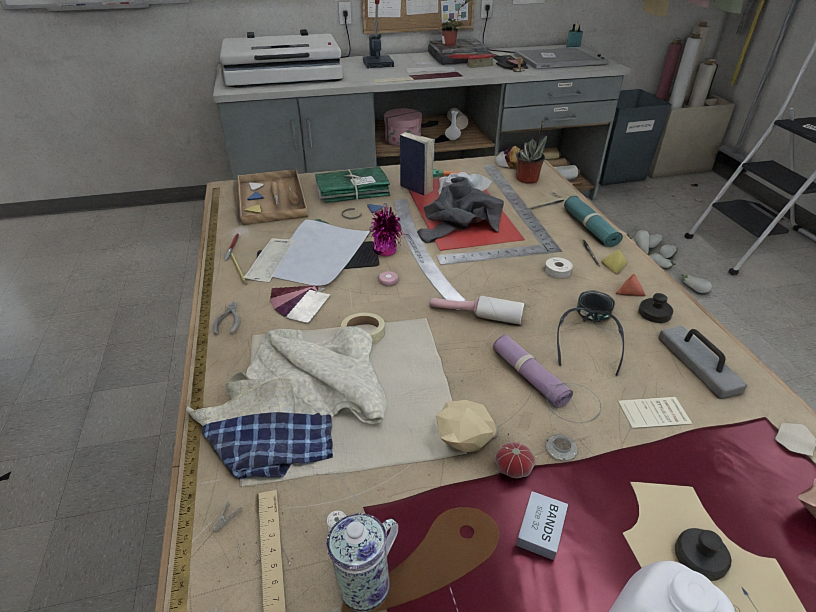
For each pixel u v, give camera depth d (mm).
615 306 1354
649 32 3778
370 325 1293
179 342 2600
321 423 1042
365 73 3119
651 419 1069
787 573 833
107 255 3199
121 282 2986
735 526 893
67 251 3233
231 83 2871
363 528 731
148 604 1661
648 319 1308
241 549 861
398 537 876
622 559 849
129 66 3191
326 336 1261
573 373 1170
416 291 1402
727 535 881
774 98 3559
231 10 3139
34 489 1973
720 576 815
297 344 1166
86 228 3446
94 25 3034
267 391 1055
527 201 1795
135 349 2561
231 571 834
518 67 3145
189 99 3369
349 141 3104
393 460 990
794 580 824
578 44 3553
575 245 1580
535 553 857
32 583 1710
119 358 2513
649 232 3423
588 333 1273
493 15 3479
